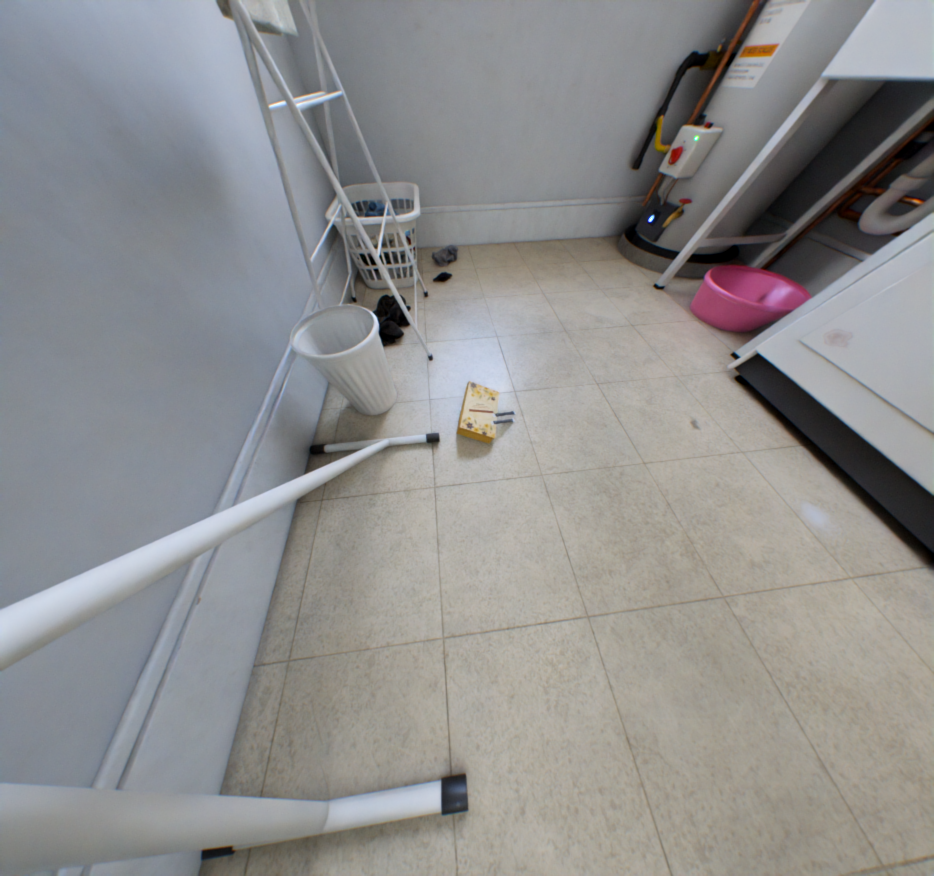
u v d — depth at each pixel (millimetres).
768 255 915
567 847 288
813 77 636
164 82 349
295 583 441
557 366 751
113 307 269
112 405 260
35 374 212
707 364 747
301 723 346
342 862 285
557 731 339
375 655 385
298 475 539
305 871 282
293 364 563
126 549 259
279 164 353
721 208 754
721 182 836
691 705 351
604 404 664
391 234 869
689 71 862
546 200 1155
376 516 505
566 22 752
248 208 489
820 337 522
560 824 297
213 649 323
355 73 790
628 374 728
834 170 855
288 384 537
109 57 288
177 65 371
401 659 382
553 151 1007
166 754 264
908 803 302
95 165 266
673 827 295
